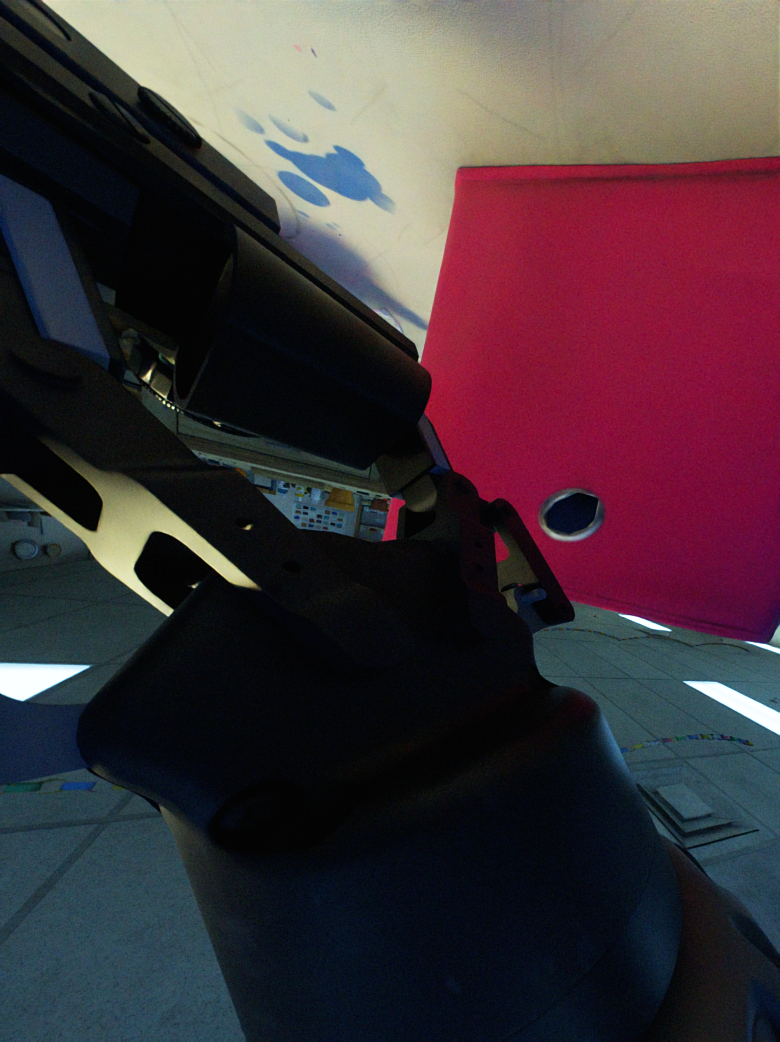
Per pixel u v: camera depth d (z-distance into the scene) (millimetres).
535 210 182
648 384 184
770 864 1415
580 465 201
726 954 56
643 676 3564
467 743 55
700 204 164
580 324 188
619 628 5981
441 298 206
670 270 172
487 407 208
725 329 170
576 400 196
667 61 135
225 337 58
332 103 172
